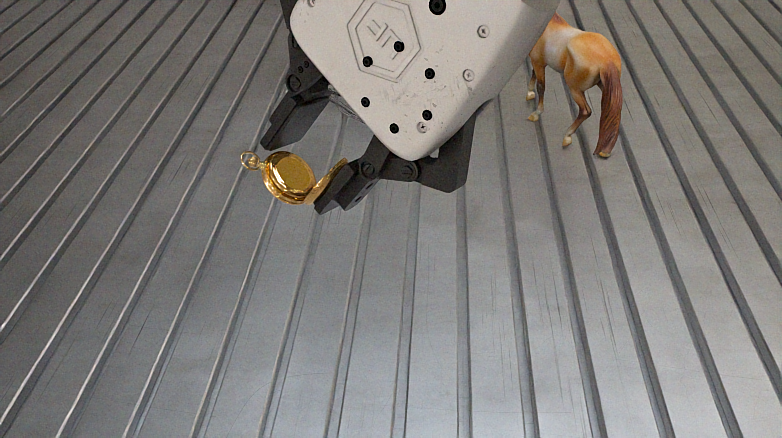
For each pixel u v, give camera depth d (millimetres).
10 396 550
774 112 901
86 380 562
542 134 874
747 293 634
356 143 851
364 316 616
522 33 318
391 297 635
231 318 616
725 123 880
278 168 420
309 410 536
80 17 1204
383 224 721
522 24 314
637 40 1089
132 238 707
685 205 742
